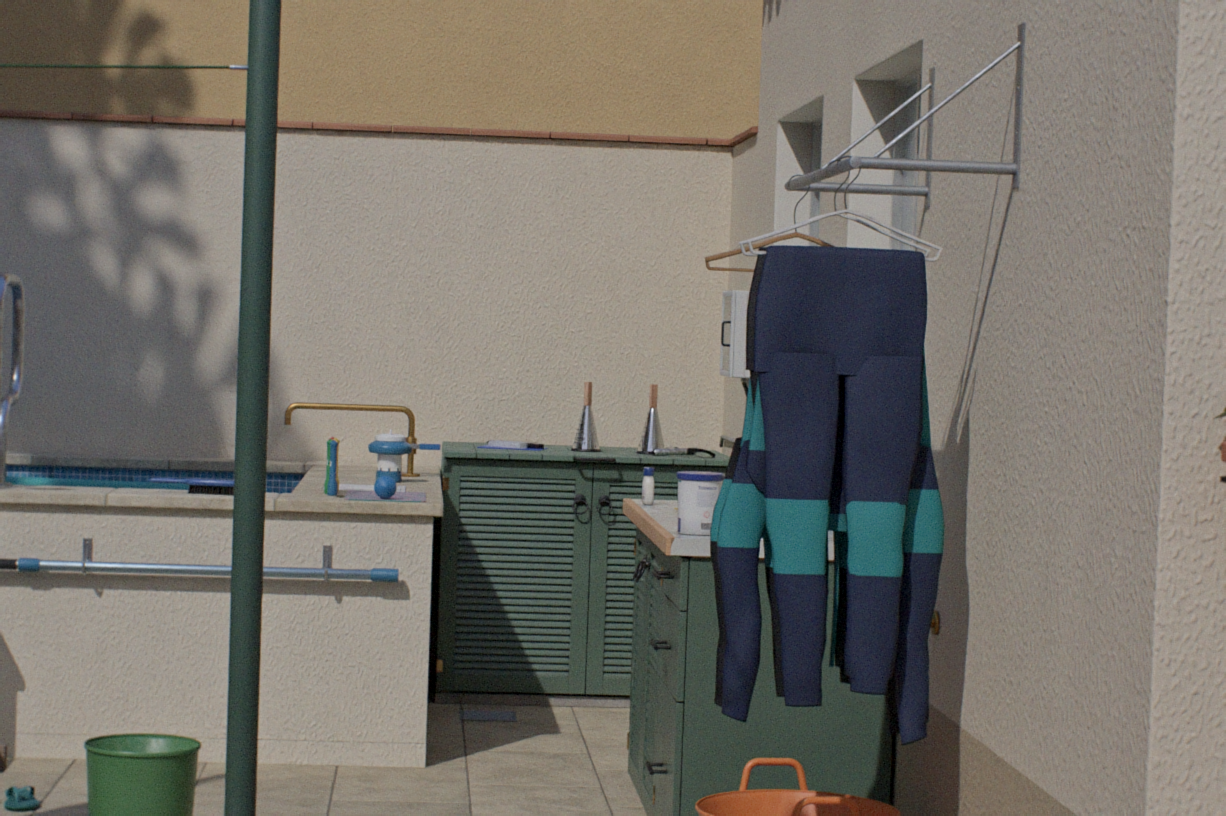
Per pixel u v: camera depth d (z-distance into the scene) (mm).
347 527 7769
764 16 9066
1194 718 4043
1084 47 4586
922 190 5970
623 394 9877
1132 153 4250
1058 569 4651
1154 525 4052
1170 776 4043
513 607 9125
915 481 5184
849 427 5120
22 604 7701
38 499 7665
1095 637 4381
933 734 5715
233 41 11695
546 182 9829
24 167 9675
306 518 7758
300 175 9756
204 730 7755
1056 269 4740
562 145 9829
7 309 9687
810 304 5120
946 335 5722
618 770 7888
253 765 3798
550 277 9841
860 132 7115
